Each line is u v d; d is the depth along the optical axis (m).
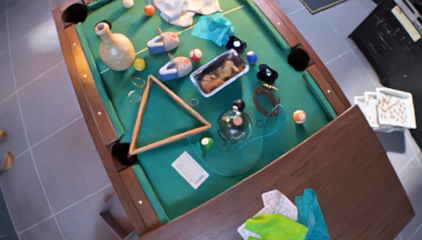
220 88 0.826
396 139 1.656
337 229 0.695
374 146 0.775
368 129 0.792
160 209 0.735
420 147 1.636
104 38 0.700
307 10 1.955
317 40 1.868
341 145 0.773
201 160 0.815
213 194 0.788
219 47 0.936
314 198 0.695
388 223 0.698
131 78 0.891
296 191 0.729
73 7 0.967
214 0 0.991
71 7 0.960
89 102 0.819
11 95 1.661
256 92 0.864
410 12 1.195
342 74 1.791
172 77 0.867
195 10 0.960
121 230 1.390
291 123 0.862
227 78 0.878
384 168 0.753
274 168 0.748
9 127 1.586
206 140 0.788
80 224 1.428
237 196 0.722
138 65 0.856
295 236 0.640
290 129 0.855
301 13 1.941
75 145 1.575
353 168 0.752
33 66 1.736
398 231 0.688
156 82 0.854
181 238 0.682
